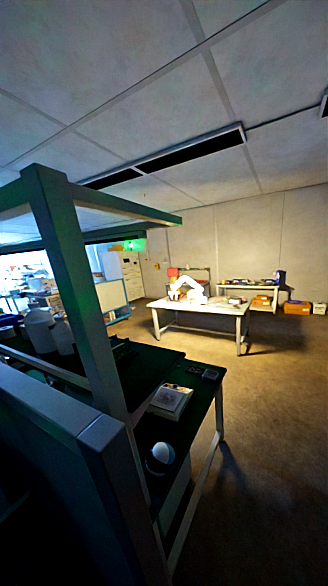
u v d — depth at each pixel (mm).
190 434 705
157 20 853
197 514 916
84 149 1803
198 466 1123
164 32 900
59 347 620
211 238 4317
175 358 577
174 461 578
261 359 2192
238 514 907
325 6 838
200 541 829
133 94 1230
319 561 758
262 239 3845
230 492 992
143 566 361
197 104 1343
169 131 1616
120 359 574
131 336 3055
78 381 470
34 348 653
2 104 1247
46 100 1237
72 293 280
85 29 870
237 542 820
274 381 1812
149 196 3304
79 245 280
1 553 777
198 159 2120
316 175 2794
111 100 1263
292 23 894
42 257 7798
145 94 1236
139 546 344
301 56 1050
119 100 1267
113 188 2834
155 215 444
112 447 267
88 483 320
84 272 290
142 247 5294
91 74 1082
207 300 2666
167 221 491
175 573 749
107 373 345
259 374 1928
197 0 794
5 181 2386
